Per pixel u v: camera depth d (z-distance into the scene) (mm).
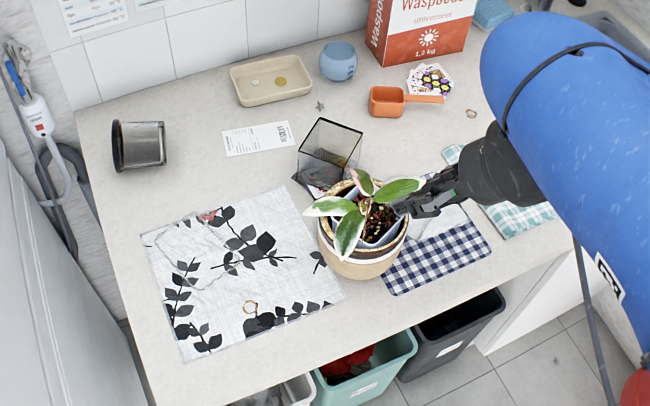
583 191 320
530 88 356
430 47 1102
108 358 1224
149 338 770
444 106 1049
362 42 1147
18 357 619
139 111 1017
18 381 586
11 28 827
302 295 818
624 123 308
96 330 1211
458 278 842
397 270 846
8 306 653
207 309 799
